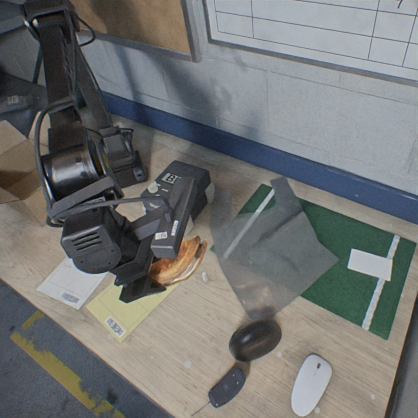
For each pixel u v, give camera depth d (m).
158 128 1.280
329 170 0.955
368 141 0.852
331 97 0.826
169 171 0.951
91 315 0.773
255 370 0.676
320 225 0.923
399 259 0.837
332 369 0.671
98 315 0.770
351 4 0.659
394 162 0.851
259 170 1.100
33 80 1.616
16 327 1.663
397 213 0.925
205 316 0.759
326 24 0.710
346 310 0.751
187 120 1.167
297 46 0.777
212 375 0.673
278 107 0.935
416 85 0.690
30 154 1.116
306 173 1.012
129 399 1.418
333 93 0.816
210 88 1.027
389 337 0.709
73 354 1.559
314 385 0.632
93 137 1.275
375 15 0.650
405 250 0.854
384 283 0.793
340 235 0.897
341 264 0.834
